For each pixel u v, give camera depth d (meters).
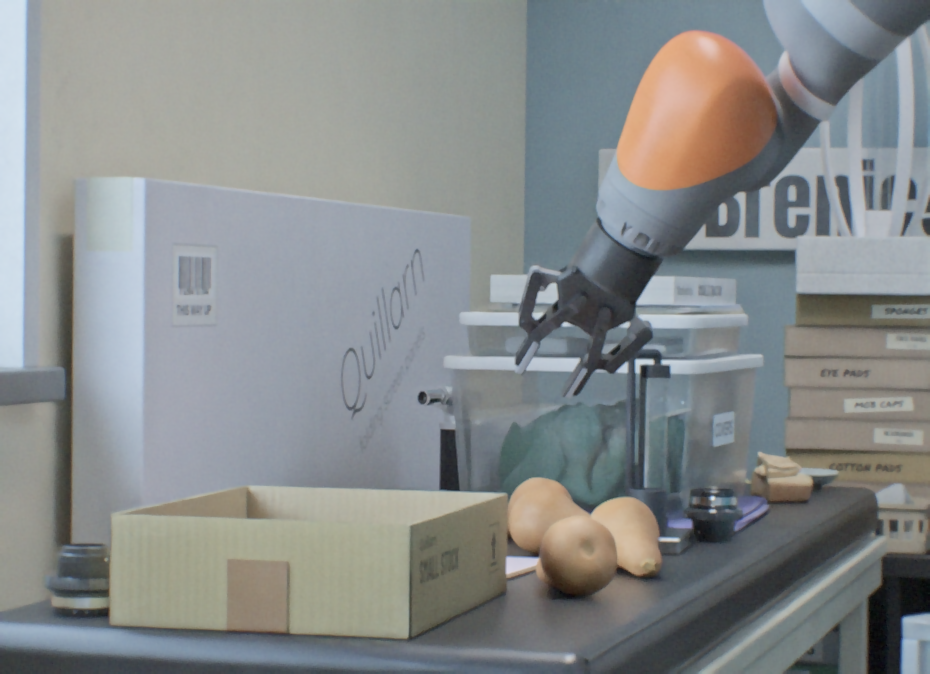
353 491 2.236
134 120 2.651
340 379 3.014
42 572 2.457
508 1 4.078
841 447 3.733
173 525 1.941
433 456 3.393
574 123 4.170
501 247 4.063
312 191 3.189
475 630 1.958
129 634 1.935
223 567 1.932
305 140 3.161
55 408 2.479
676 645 2.133
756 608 2.528
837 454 3.741
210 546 1.934
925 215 3.769
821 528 2.984
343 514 2.238
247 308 2.711
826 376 3.738
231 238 2.662
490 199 3.995
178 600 1.941
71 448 2.516
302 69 3.146
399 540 1.898
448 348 3.453
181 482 2.541
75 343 2.463
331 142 3.256
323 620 1.913
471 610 2.081
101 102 2.570
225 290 2.648
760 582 2.546
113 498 2.455
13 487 2.393
